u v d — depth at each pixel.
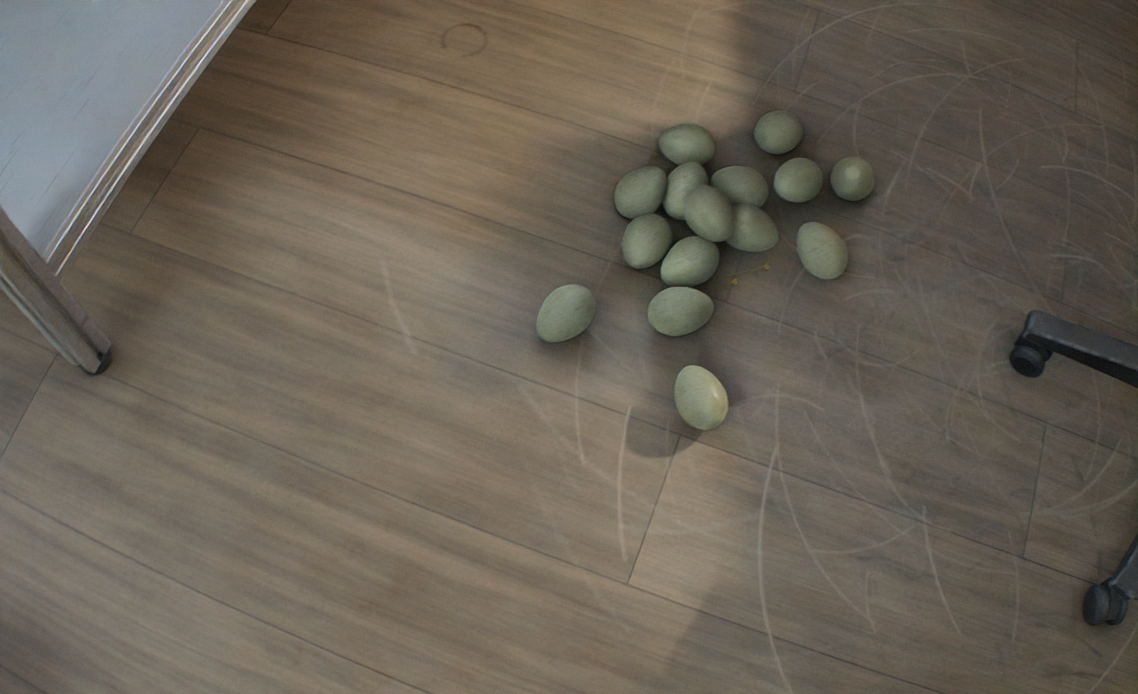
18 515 1.042
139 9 1.065
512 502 1.080
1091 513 1.098
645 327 1.175
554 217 1.234
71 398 1.105
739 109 1.321
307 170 1.250
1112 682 1.011
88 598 1.009
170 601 1.014
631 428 1.121
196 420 1.102
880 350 1.177
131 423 1.097
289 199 1.231
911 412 1.144
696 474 1.102
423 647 1.010
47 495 1.054
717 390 1.083
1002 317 1.205
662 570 1.055
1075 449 1.133
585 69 1.338
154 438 1.090
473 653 1.010
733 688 1.005
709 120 1.310
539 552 1.058
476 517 1.071
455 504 1.076
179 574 1.027
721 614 1.037
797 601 1.046
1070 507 1.101
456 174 1.255
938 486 1.107
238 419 1.105
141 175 1.240
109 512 1.051
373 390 1.127
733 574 1.056
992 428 1.140
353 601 1.026
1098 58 1.425
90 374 1.117
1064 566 1.070
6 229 0.846
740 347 1.170
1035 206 1.283
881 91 1.352
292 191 1.236
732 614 1.038
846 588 1.053
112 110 0.999
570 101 1.313
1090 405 1.159
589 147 1.281
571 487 1.090
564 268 1.204
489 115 1.297
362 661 1.001
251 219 1.216
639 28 1.376
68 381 1.114
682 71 1.345
